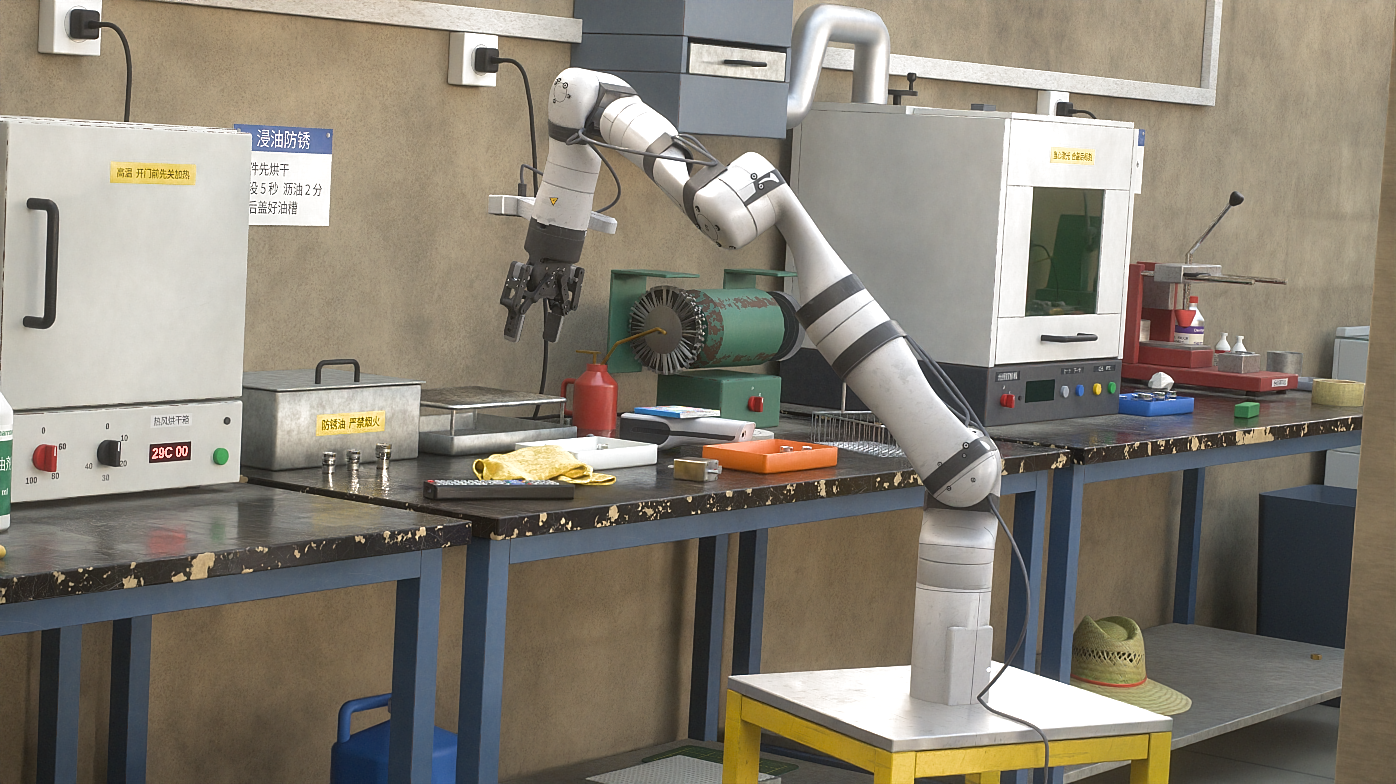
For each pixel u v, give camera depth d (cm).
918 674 332.6
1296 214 714.5
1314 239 725.2
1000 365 500.1
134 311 337.4
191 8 397.4
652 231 491.7
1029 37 593.6
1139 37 634.5
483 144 452.2
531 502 360.5
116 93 387.6
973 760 315.5
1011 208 494.8
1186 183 661.4
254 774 423.5
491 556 349.0
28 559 293.1
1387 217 273.7
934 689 331.0
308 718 432.0
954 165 496.5
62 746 381.1
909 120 501.8
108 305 333.9
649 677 504.4
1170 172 654.0
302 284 421.4
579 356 478.3
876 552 563.9
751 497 389.5
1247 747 615.1
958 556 329.1
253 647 420.6
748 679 339.1
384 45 430.8
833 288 328.9
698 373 470.5
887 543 567.1
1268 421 540.0
